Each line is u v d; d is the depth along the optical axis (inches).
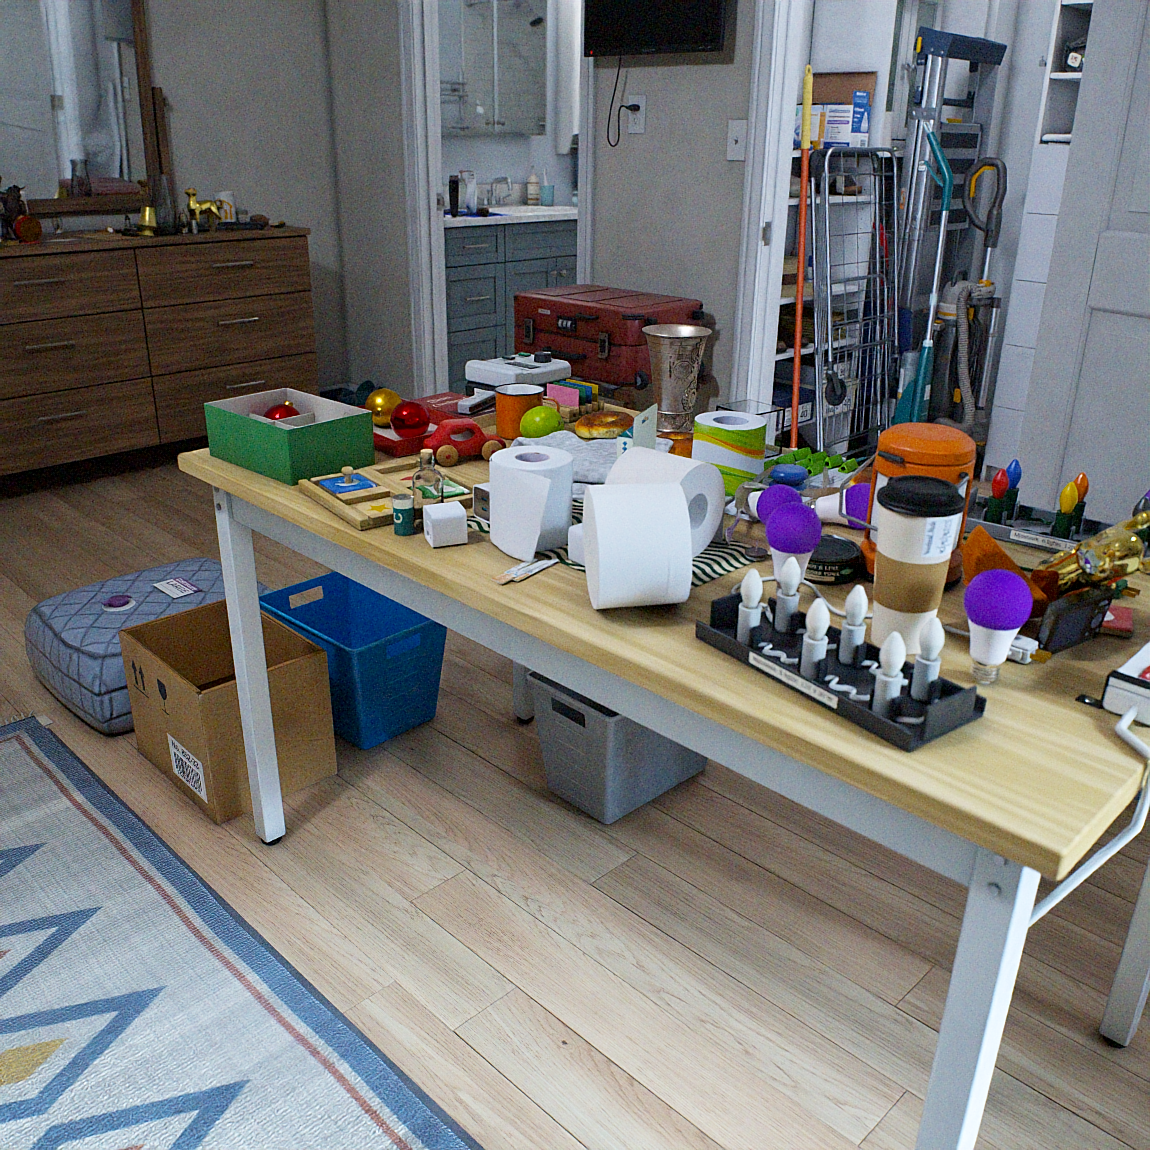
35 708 94.11
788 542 44.26
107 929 68.05
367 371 190.77
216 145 165.89
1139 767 34.56
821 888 73.27
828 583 48.04
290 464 59.74
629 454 50.81
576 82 206.41
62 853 75.18
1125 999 58.89
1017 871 33.09
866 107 136.46
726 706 38.25
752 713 37.59
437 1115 55.75
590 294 131.56
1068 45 135.49
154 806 80.91
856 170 130.89
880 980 65.27
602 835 78.55
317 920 69.60
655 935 68.79
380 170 172.82
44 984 63.58
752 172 123.34
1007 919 33.81
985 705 37.21
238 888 72.37
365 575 57.05
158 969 64.95
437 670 91.42
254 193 172.64
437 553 51.09
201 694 74.71
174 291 148.36
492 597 46.62
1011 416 153.10
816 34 140.61
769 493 53.71
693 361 68.33
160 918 69.15
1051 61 136.97
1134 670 37.96
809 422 145.95
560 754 80.45
